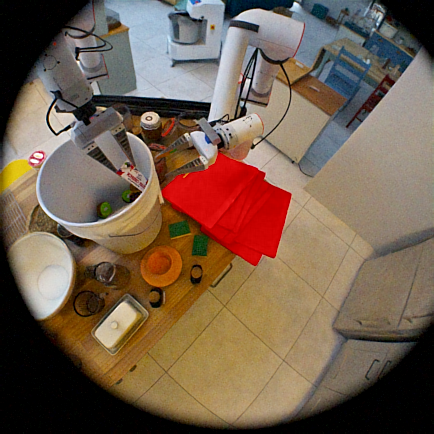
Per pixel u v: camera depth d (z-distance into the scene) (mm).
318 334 1537
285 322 1546
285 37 601
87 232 485
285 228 1949
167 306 700
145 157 615
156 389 1177
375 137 1395
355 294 1607
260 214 919
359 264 1902
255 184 936
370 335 1211
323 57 2628
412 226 1574
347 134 2853
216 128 730
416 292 1053
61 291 638
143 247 765
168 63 2912
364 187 1697
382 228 1805
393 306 1143
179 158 1015
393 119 1241
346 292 1746
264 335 1476
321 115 1751
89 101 395
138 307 674
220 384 1266
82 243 741
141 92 2503
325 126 1942
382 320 1081
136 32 3261
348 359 1251
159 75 2733
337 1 5167
